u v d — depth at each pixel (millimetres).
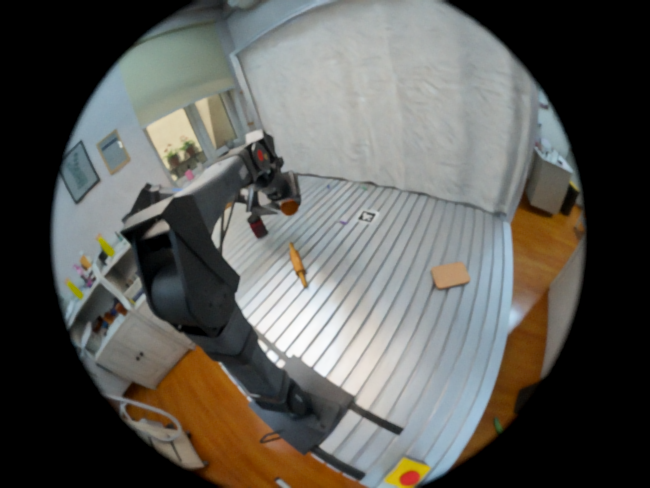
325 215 877
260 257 775
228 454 703
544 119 1199
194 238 144
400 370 371
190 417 919
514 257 1276
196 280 140
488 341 335
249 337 202
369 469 210
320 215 887
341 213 860
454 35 292
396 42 436
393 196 866
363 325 495
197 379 1192
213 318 149
